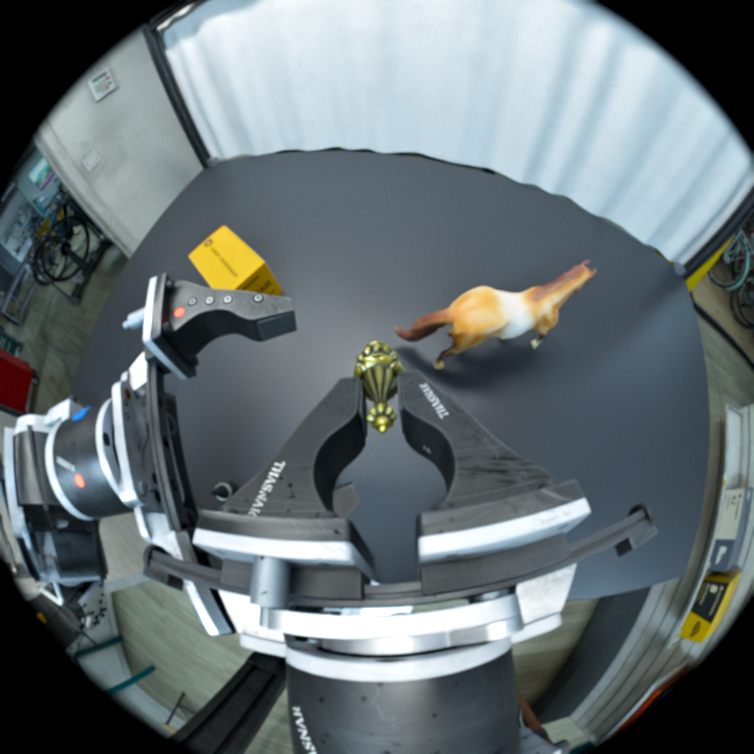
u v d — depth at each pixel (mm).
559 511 51
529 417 340
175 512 83
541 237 439
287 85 357
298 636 313
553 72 206
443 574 55
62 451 56
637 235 454
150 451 98
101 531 376
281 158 549
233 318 124
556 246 433
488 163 500
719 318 1153
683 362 356
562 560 51
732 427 458
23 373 943
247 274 327
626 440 320
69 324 1394
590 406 340
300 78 340
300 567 57
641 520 55
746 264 688
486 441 81
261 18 149
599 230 457
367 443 336
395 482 321
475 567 55
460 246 427
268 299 126
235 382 364
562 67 186
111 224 710
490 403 347
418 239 432
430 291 399
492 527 51
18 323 1634
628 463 309
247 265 332
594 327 379
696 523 246
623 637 555
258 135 505
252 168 544
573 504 51
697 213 268
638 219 414
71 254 1229
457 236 434
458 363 365
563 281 236
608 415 334
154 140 681
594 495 300
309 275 414
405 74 325
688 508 263
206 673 630
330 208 465
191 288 118
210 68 259
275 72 318
